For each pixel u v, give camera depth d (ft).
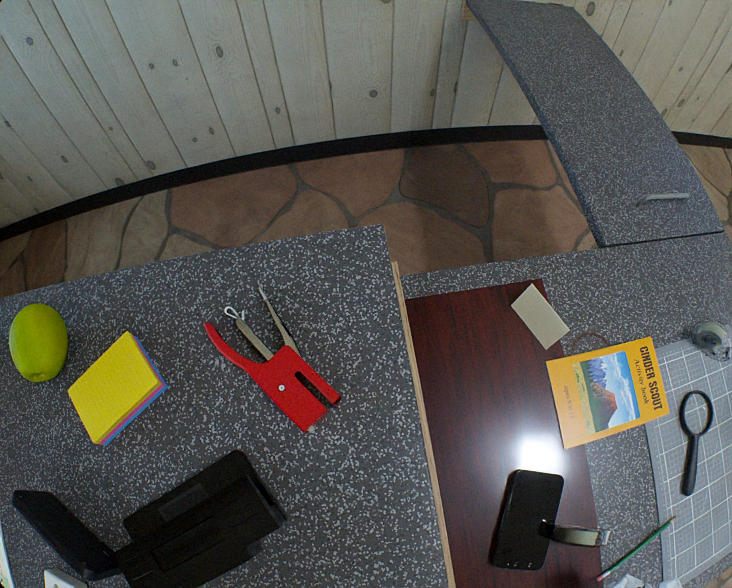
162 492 1.262
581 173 2.458
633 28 3.742
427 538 1.222
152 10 2.930
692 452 1.697
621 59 4.267
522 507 1.659
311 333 1.506
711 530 1.527
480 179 5.477
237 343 1.490
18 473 1.224
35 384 1.396
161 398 1.402
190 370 1.447
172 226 5.244
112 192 5.214
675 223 2.326
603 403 1.875
